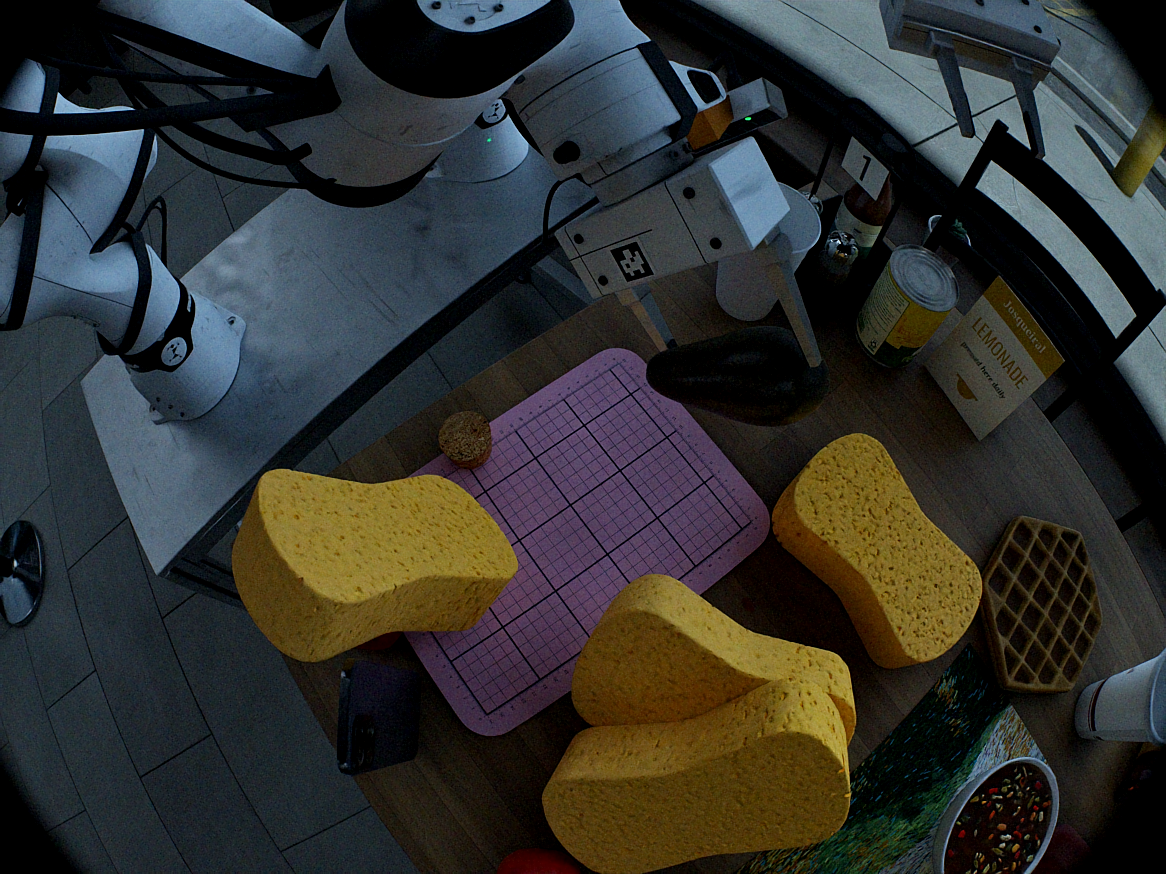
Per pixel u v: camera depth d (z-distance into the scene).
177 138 1.927
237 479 0.644
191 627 1.164
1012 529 0.467
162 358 0.579
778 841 0.302
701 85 0.325
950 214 0.812
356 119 0.243
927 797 0.389
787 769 0.293
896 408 0.539
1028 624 0.432
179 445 0.663
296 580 0.290
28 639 1.106
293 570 0.290
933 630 0.397
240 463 0.652
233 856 0.940
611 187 0.314
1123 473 0.802
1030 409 0.537
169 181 1.802
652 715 0.377
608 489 0.509
